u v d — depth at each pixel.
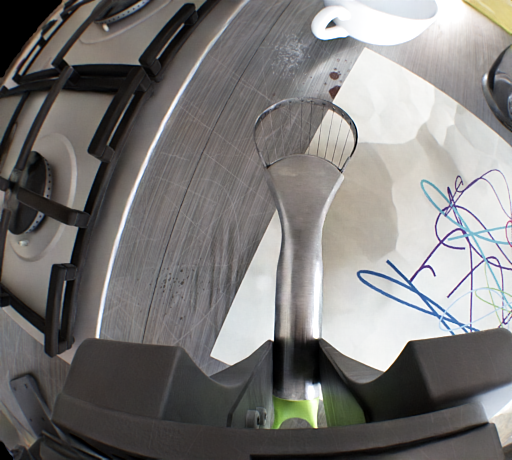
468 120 0.232
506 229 0.238
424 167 0.225
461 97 0.233
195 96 0.200
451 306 0.229
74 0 0.136
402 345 0.223
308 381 0.129
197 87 0.200
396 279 0.222
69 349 0.180
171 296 0.200
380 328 0.220
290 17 0.209
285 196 0.149
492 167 0.236
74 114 0.177
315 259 0.142
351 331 0.217
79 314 0.183
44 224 0.176
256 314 0.208
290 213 0.146
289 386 0.128
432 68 0.228
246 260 0.208
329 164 0.158
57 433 0.167
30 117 0.165
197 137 0.201
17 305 0.157
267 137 0.208
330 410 0.106
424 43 0.228
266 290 0.209
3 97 0.136
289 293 0.137
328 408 0.111
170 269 0.200
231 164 0.205
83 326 0.183
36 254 0.172
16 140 0.162
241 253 0.207
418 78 0.225
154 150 0.196
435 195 0.226
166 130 0.197
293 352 0.131
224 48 0.202
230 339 0.205
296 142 0.211
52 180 0.176
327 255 0.214
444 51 0.231
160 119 0.191
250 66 0.205
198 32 0.192
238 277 0.207
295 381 0.128
